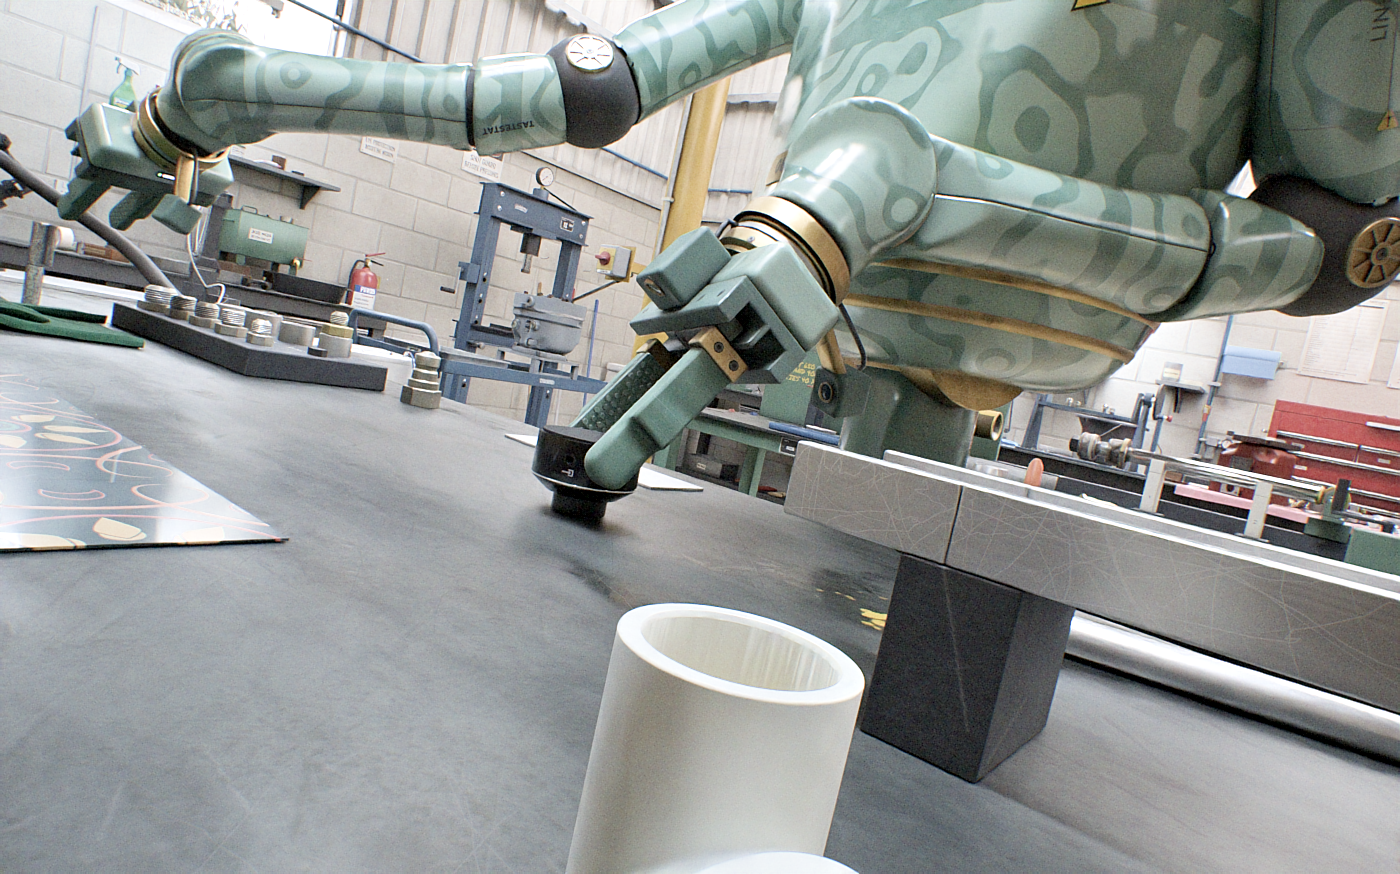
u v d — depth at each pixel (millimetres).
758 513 507
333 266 4701
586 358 6372
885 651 205
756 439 2832
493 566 281
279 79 651
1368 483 3804
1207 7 443
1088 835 176
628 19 5955
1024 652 199
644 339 3467
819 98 572
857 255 421
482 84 664
